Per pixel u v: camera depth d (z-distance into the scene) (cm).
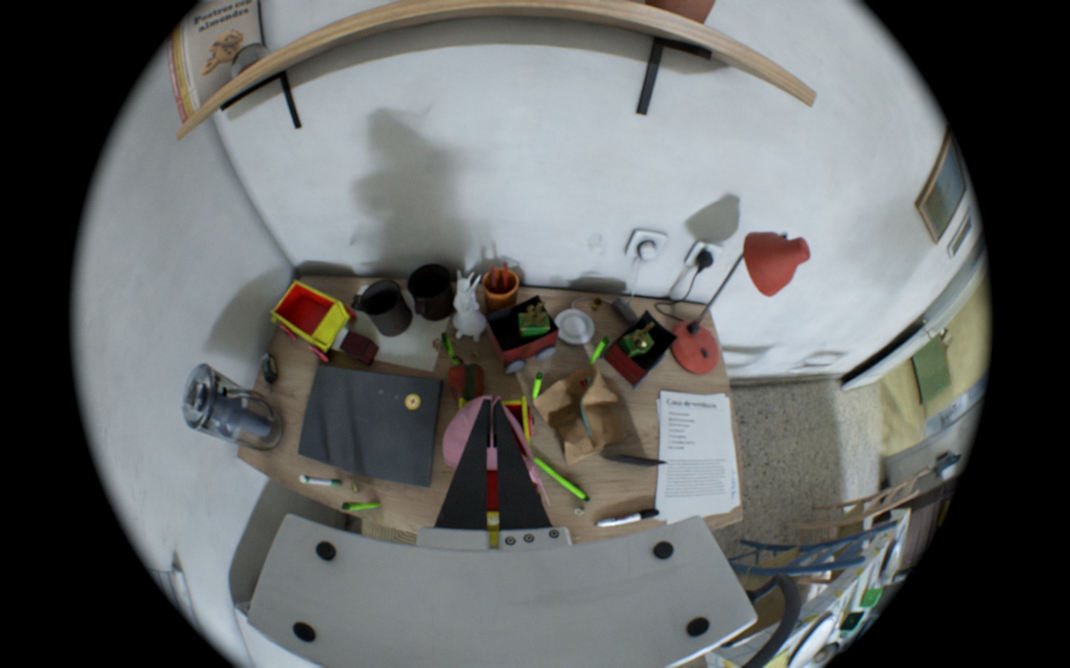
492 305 64.5
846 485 91.2
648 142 40.2
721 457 51.7
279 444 46.5
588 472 51.1
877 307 64.0
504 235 62.0
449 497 9.6
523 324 55.3
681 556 5.4
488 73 32.2
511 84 33.8
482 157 45.6
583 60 29.6
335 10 17.1
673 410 58.2
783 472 107.9
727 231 53.7
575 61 29.9
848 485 90.6
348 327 65.3
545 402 57.3
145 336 17.7
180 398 27.2
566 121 39.0
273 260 62.1
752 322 84.3
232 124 27.8
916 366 132.3
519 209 55.6
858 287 57.9
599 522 44.6
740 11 14.9
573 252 65.2
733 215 49.7
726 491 47.0
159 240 19.8
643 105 34.2
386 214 56.9
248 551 32.3
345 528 88.9
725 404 58.9
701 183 45.1
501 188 51.4
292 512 60.1
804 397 134.1
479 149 44.2
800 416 126.7
